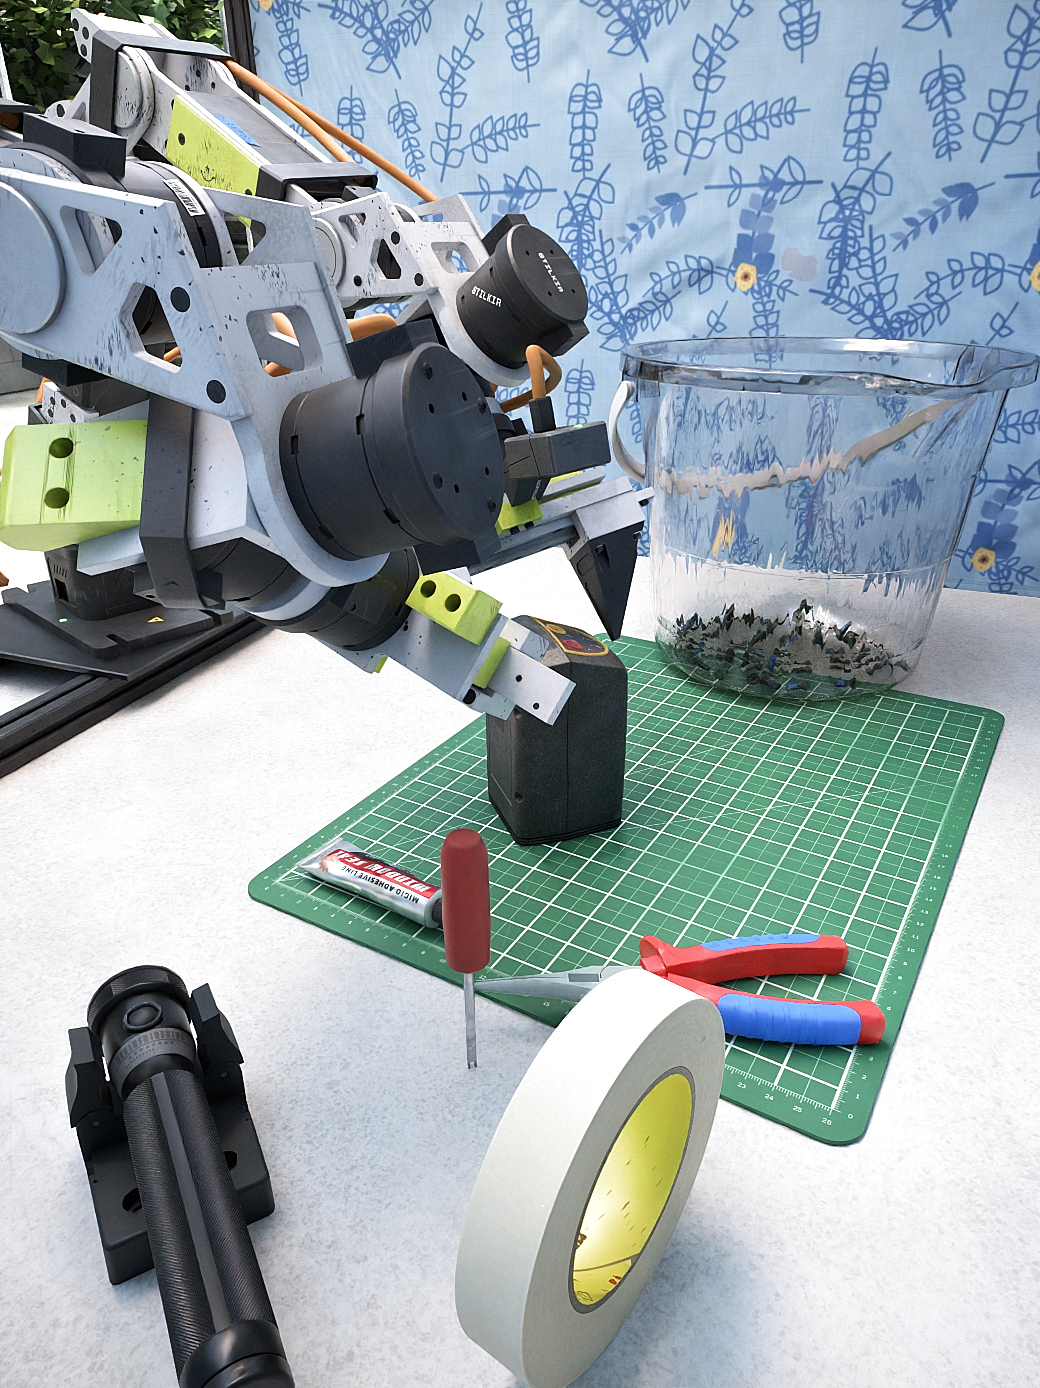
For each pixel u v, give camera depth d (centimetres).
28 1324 36.1
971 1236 38.7
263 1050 47.5
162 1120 36.0
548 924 55.3
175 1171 34.1
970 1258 37.9
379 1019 49.2
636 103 99.4
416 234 56.4
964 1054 47.0
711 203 100.4
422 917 54.0
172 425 31.7
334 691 84.3
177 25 636.0
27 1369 34.7
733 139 97.5
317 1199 40.3
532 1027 48.6
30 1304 36.7
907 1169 41.3
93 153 30.1
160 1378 34.3
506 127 104.8
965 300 95.6
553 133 103.3
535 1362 29.7
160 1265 31.9
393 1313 36.1
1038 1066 46.3
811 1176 41.0
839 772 70.4
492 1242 28.6
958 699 81.7
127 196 27.8
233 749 75.0
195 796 68.8
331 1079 45.8
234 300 29.9
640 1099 31.4
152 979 42.0
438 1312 36.1
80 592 86.1
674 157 100.0
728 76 95.6
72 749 75.3
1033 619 97.9
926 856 61.0
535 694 41.0
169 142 62.8
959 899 57.6
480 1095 44.9
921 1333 35.4
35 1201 40.5
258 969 52.7
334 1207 39.9
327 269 34.3
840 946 50.7
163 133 63.5
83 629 85.2
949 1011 49.5
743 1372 34.2
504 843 62.6
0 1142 43.1
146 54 62.6
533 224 107.6
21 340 31.0
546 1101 29.3
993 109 89.2
